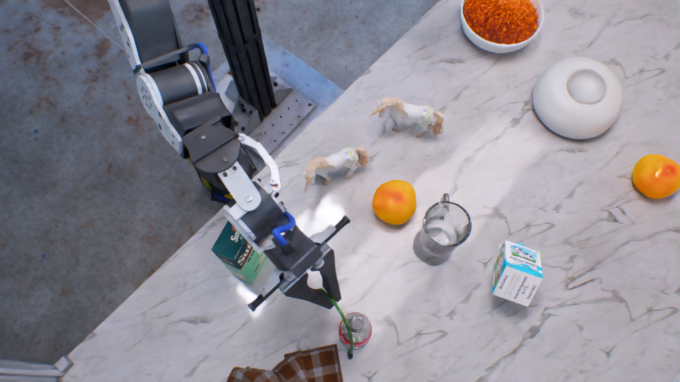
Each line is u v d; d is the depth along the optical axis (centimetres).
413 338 91.8
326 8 208.1
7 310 169.0
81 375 89.6
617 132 105.0
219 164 65.7
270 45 146.5
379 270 95.7
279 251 63.9
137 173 184.7
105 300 170.1
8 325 167.4
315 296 75.2
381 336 91.9
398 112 98.8
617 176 101.9
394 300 93.9
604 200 100.3
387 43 202.8
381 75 109.2
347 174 99.9
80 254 175.1
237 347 91.2
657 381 89.5
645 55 111.0
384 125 105.4
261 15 207.0
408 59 110.5
